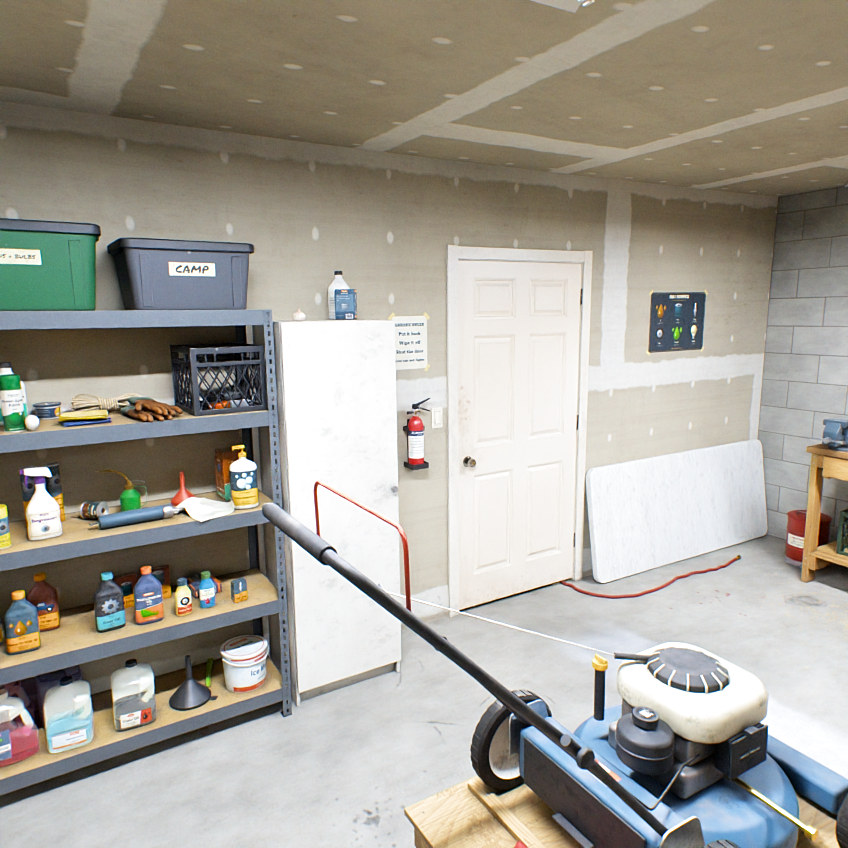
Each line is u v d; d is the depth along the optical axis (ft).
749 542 16.720
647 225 14.106
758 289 16.358
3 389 7.569
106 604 8.573
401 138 9.964
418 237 11.342
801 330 16.028
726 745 5.382
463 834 5.825
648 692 5.678
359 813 7.932
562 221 12.910
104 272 8.983
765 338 16.794
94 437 7.954
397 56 6.774
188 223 9.432
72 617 9.067
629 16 5.966
